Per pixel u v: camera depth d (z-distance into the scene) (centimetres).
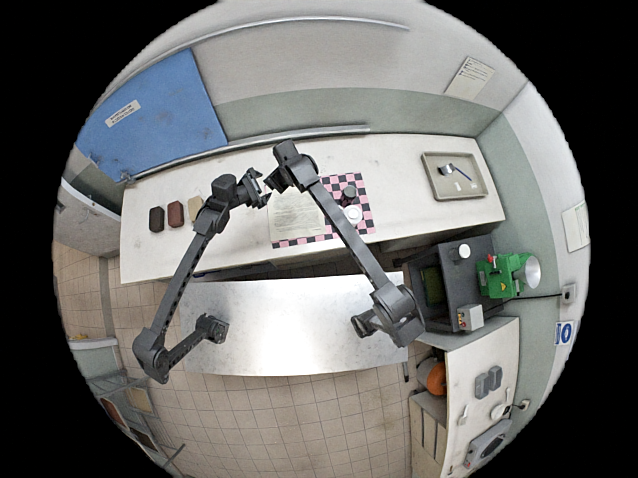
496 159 115.9
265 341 97.5
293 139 115.7
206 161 110.0
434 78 77.1
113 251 165.5
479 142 126.9
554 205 75.7
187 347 62.7
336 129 108.5
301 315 100.8
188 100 66.7
